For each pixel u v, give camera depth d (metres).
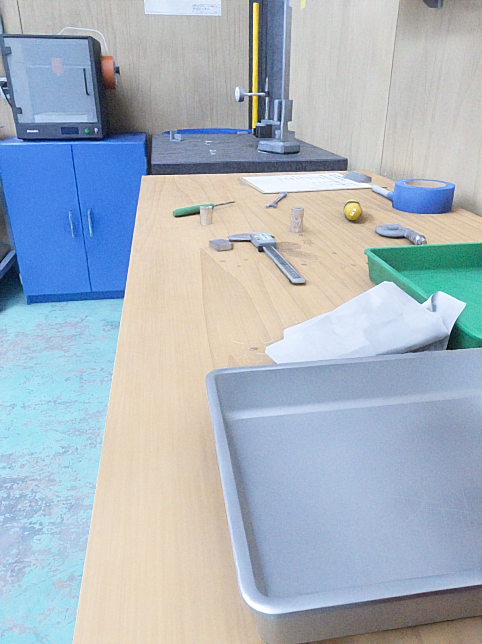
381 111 1.456
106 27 2.897
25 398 2.027
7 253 3.226
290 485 0.321
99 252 2.797
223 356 0.481
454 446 0.356
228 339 0.513
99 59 2.730
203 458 0.350
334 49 1.802
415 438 0.364
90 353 2.364
